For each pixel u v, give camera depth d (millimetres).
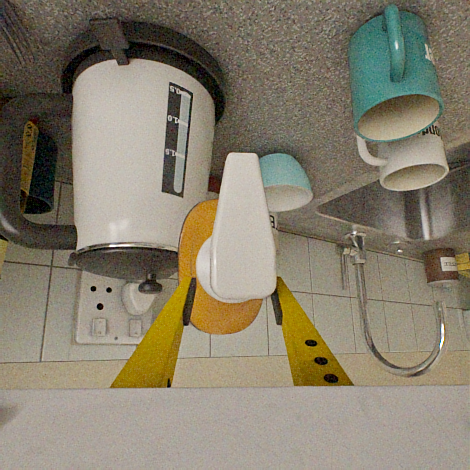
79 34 365
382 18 349
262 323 856
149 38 351
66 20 353
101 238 330
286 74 428
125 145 341
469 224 990
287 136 549
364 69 351
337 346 982
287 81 439
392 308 1166
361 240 978
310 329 119
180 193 354
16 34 348
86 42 356
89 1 334
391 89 327
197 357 743
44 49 385
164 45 356
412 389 57
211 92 412
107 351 645
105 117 347
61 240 344
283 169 561
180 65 373
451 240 1090
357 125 368
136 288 627
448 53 403
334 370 99
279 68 418
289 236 973
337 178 685
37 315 596
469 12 355
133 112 346
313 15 354
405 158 451
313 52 397
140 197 335
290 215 855
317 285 992
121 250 325
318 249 1028
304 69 421
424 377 1185
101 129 347
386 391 56
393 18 304
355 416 51
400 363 1129
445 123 527
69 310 625
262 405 53
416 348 1192
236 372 789
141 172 338
